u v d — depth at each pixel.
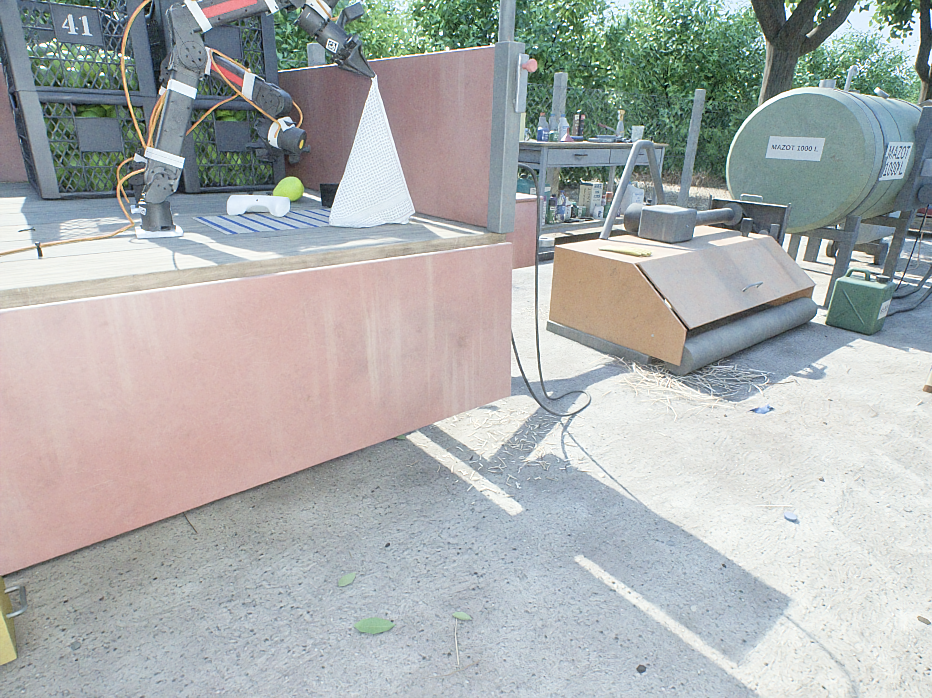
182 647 1.118
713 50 11.237
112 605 1.208
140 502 0.962
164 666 1.078
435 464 1.745
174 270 0.984
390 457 1.776
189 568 1.314
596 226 5.171
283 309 1.042
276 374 1.063
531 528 1.480
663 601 1.263
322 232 1.352
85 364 0.865
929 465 1.821
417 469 1.717
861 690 1.073
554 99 5.420
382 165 1.439
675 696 1.051
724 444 1.908
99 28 1.663
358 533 1.440
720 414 2.110
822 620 1.225
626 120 9.201
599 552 1.404
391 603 1.234
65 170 1.715
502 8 1.275
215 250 1.134
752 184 3.499
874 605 1.269
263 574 1.302
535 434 1.928
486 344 1.389
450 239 1.343
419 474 1.692
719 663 1.119
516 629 1.180
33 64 1.637
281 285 1.029
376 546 1.398
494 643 1.146
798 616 1.234
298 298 1.056
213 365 0.986
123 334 0.888
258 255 1.104
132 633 1.145
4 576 1.273
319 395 1.131
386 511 1.525
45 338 0.825
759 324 2.728
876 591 1.309
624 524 1.506
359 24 6.956
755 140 3.433
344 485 1.631
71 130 1.705
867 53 13.870
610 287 2.584
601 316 2.657
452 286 1.280
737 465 1.791
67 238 1.201
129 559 1.333
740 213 3.367
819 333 3.016
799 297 3.180
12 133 2.068
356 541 1.412
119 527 0.950
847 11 6.289
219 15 1.184
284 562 1.339
